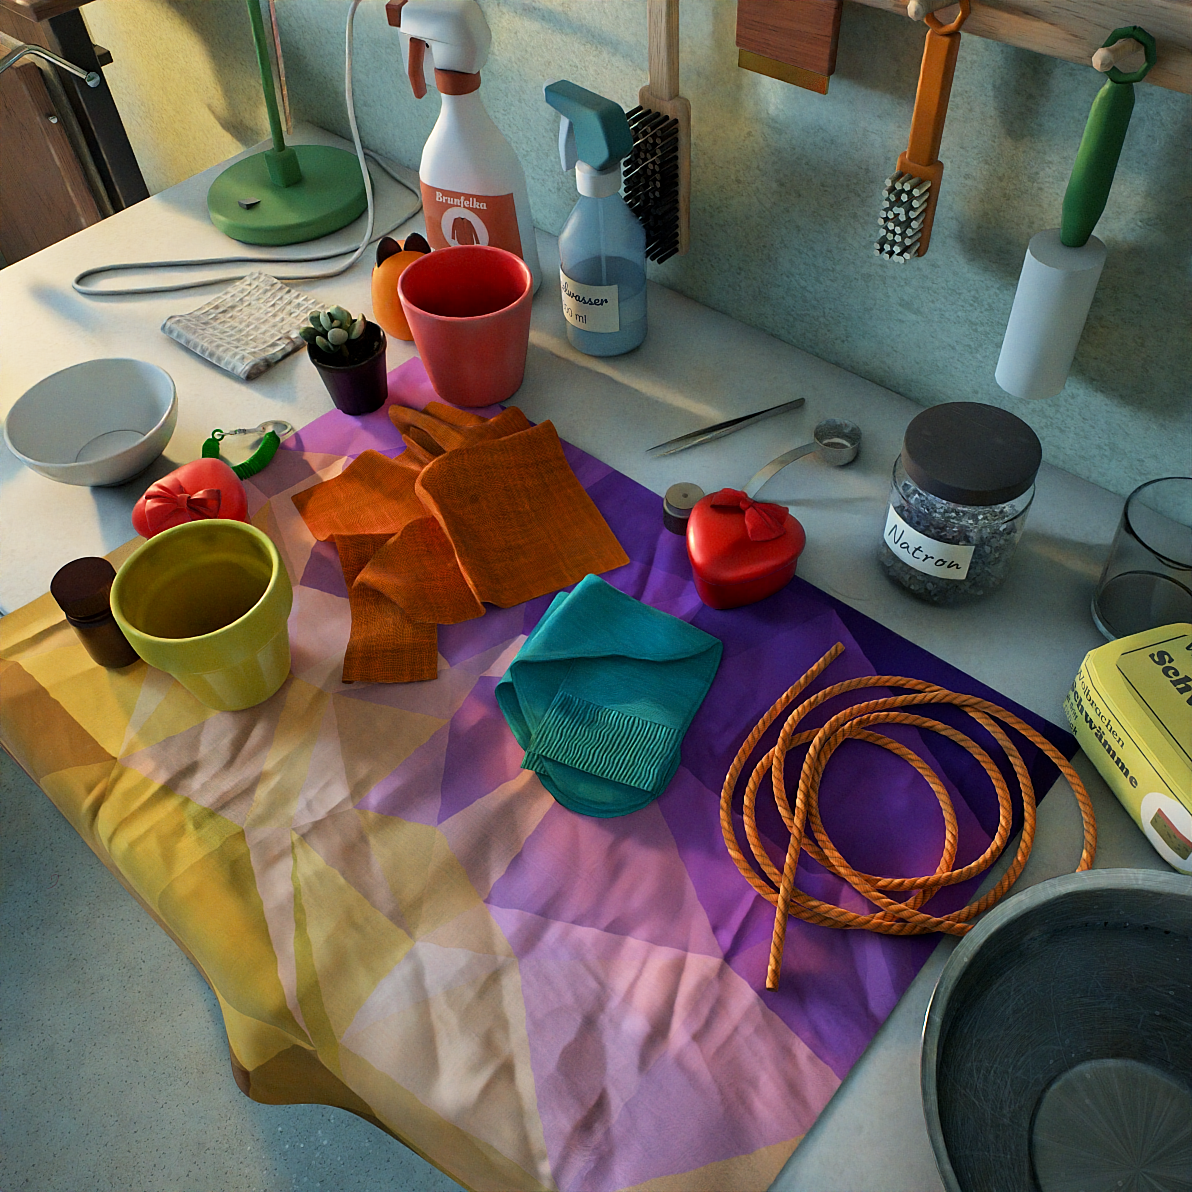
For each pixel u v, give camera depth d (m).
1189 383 0.738
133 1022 1.477
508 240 0.969
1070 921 0.540
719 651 0.740
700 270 0.987
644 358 0.958
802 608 0.767
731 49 0.827
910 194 0.744
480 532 0.816
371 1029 0.596
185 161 1.551
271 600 0.671
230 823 0.678
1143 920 0.539
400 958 0.618
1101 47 0.620
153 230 1.134
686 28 0.844
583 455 0.879
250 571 0.731
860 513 0.825
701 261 0.979
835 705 0.714
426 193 0.965
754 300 0.964
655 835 0.659
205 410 0.942
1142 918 0.539
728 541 0.742
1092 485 0.831
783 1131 0.551
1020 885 0.629
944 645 0.741
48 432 0.893
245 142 1.405
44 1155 1.375
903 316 0.865
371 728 0.720
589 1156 0.545
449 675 0.744
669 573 0.794
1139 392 0.767
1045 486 0.833
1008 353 0.758
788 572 0.764
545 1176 0.551
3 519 0.867
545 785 0.684
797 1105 0.558
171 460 0.902
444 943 0.623
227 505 0.795
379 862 0.657
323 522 0.843
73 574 0.719
